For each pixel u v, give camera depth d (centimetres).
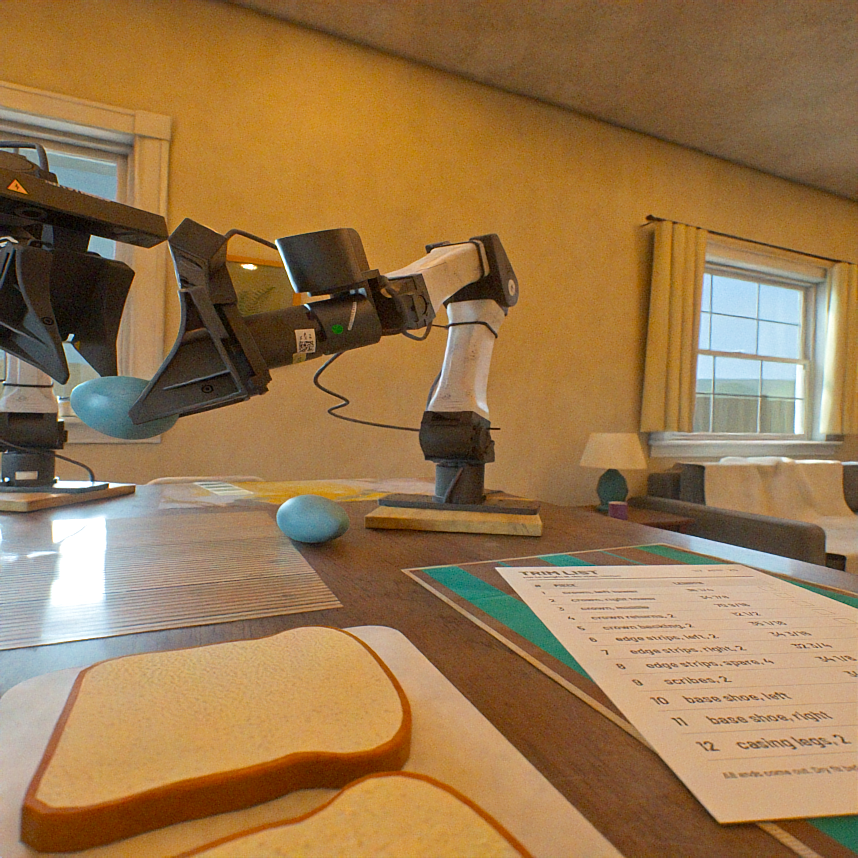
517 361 257.9
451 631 30.4
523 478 260.2
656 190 293.5
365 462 227.3
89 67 184.7
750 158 313.4
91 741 16.4
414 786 14.6
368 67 225.6
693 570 43.7
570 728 20.8
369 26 214.1
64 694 21.1
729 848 15.0
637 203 287.9
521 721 21.3
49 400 73.3
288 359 42.1
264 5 204.2
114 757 15.6
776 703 22.7
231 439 205.2
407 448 235.1
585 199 273.5
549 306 265.2
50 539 51.3
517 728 20.8
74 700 18.8
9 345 40.4
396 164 231.3
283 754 15.9
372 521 59.3
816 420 361.9
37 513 65.4
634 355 288.4
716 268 328.8
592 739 20.1
